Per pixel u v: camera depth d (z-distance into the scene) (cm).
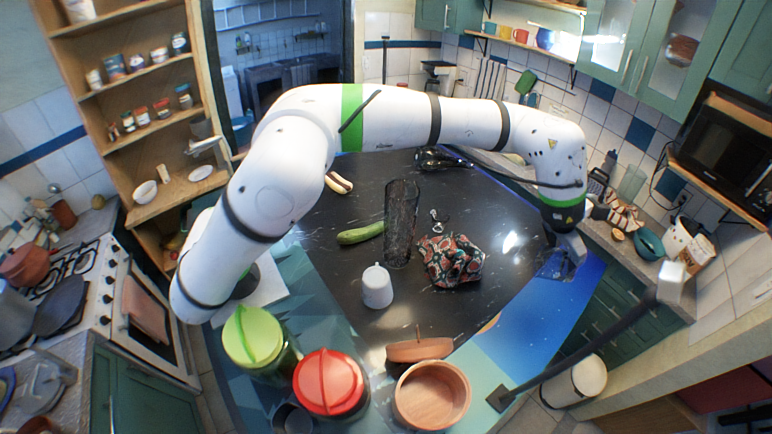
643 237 82.9
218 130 126.9
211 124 103.0
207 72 103.4
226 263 32.5
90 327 45.1
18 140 45.6
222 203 28.2
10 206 46.7
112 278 65.7
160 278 142.3
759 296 28.0
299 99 34.4
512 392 43.7
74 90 49.8
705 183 52.8
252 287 68.5
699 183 53.7
